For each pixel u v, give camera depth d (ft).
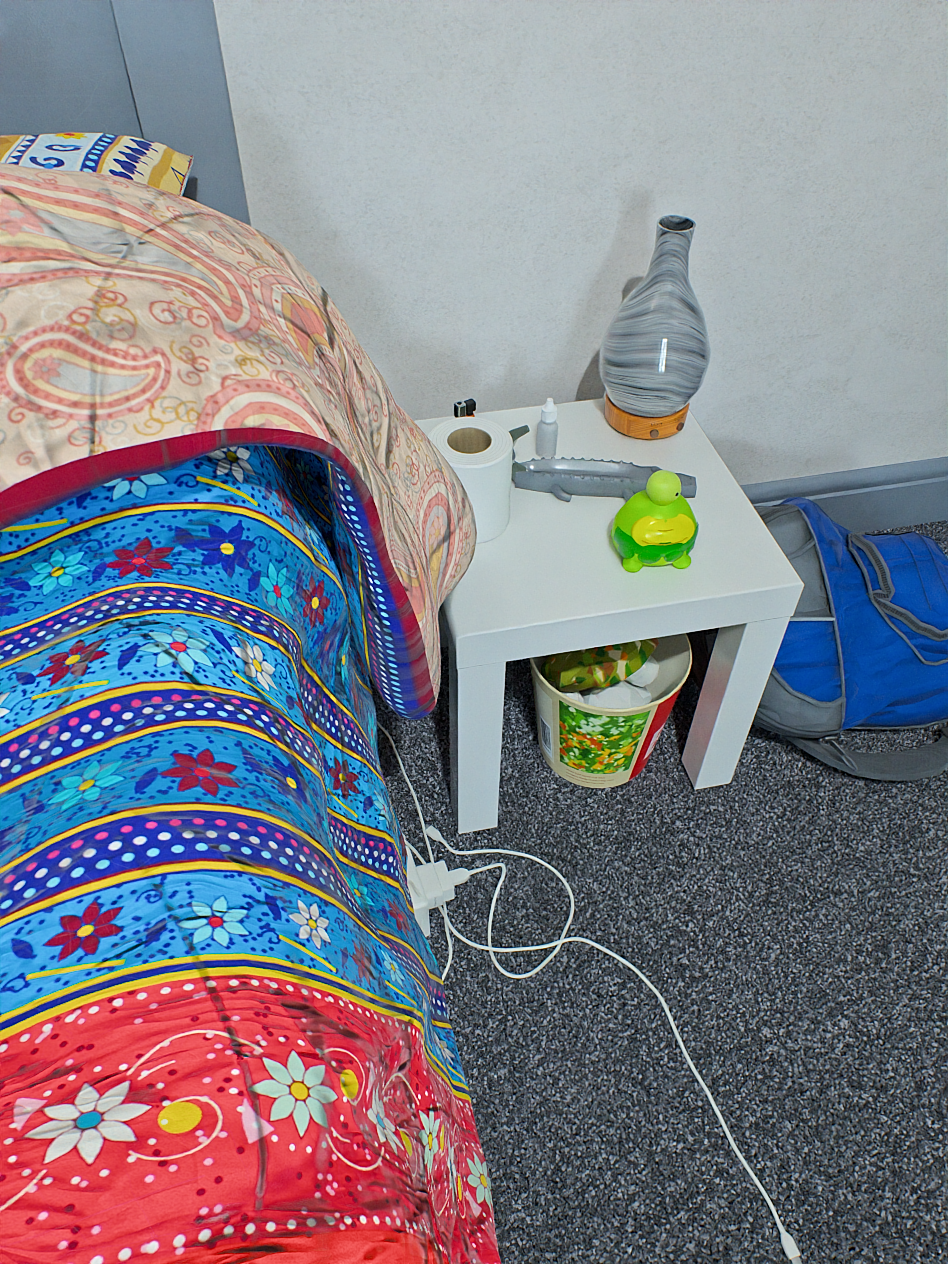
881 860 3.676
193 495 1.472
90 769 1.311
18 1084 1.021
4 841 1.241
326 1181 1.082
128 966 1.113
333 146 3.115
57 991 1.084
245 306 1.449
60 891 1.154
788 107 3.347
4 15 2.391
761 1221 2.852
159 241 1.460
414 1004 1.535
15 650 1.450
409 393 3.848
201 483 1.477
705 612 3.057
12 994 1.076
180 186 2.473
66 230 1.379
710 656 3.737
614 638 3.051
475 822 3.680
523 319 3.720
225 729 1.396
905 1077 3.130
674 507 2.977
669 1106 3.068
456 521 2.302
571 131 3.245
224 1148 0.998
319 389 1.519
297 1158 1.060
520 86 3.107
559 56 3.068
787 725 3.748
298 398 1.433
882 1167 2.952
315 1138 1.094
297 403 1.428
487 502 3.047
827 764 3.982
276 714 1.510
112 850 1.194
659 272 3.192
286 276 1.688
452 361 3.785
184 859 1.216
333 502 1.713
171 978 1.115
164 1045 1.060
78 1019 1.065
